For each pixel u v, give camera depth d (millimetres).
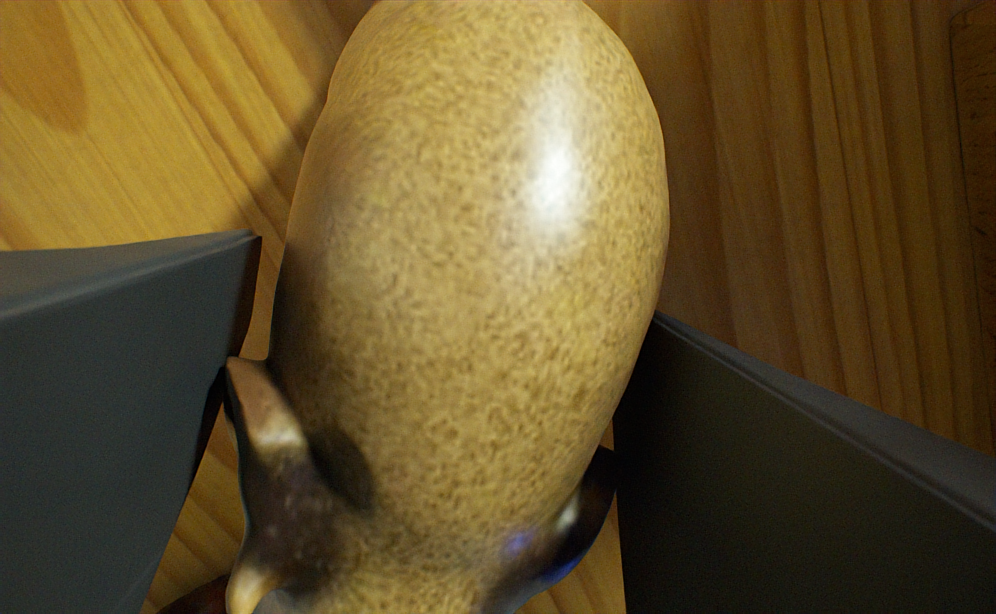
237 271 74
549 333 58
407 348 57
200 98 120
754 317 156
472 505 60
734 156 140
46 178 122
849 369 167
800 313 158
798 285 155
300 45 119
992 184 142
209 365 70
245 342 140
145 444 57
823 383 167
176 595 163
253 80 120
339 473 63
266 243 132
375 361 58
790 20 130
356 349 59
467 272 57
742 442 58
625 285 64
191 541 158
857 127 141
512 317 57
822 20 131
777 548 51
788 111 138
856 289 158
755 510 55
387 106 63
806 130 140
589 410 63
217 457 150
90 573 52
